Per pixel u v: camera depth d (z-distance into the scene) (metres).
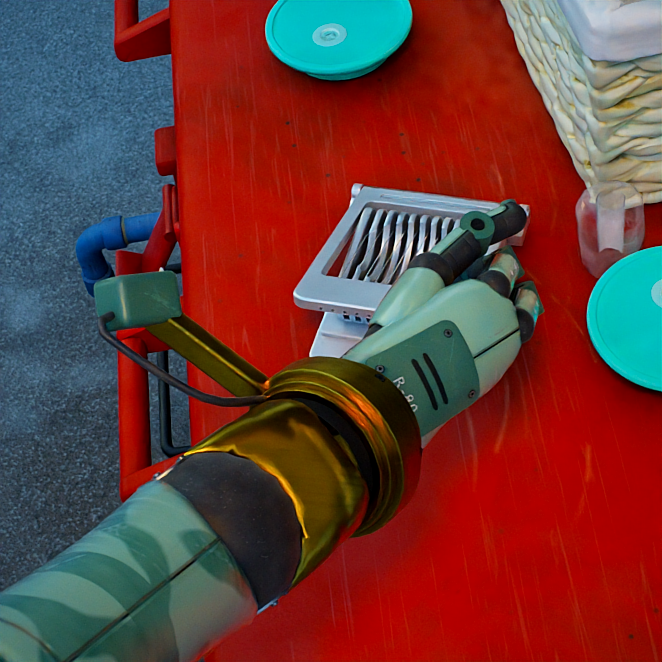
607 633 0.629
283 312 0.765
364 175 0.818
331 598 0.659
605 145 0.726
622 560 0.650
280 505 0.449
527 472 0.685
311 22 0.871
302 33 0.866
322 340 0.740
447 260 0.569
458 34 0.881
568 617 0.636
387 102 0.852
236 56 0.896
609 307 0.711
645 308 0.707
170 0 0.954
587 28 0.667
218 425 0.728
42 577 0.369
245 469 0.451
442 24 0.888
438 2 0.902
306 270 0.781
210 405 0.737
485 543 0.665
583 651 0.625
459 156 0.817
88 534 0.407
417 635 0.641
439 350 0.533
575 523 0.665
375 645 0.641
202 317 0.773
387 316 0.546
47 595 0.356
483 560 0.660
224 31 0.913
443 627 0.642
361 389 0.493
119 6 1.001
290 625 0.653
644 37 0.663
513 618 0.640
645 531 0.657
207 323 0.770
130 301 0.488
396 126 0.839
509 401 0.711
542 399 0.709
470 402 0.545
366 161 0.825
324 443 0.483
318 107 0.858
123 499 0.754
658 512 0.662
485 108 0.838
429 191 0.804
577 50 0.708
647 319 0.703
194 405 0.743
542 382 0.715
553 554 0.657
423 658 0.634
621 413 0.698
